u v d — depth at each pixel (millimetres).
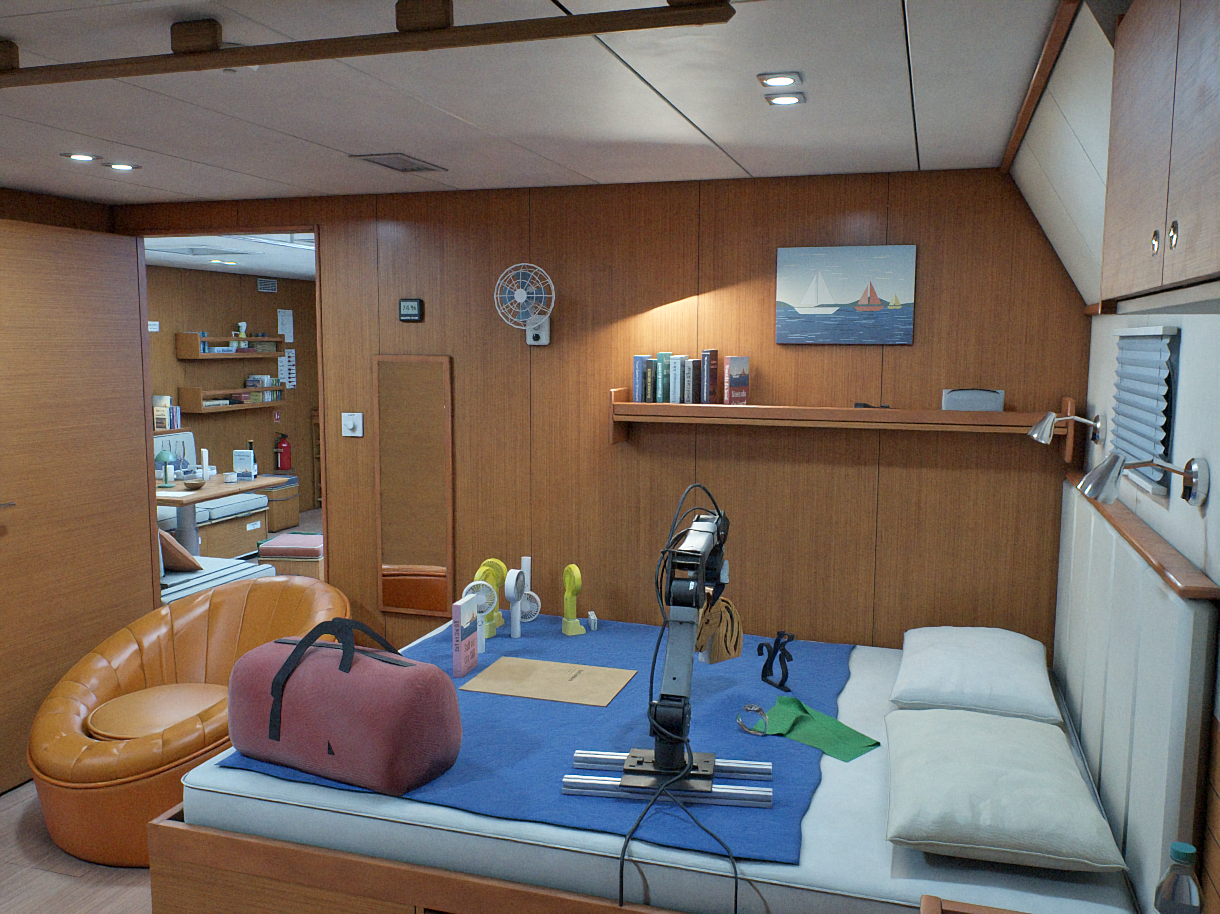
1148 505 2086
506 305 3495
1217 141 881
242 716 2246
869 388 3160
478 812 2033
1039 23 1632
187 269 7586
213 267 7440
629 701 2663
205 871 2168
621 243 3349
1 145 2724
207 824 2199
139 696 3332
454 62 1881
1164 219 1077
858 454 3192
